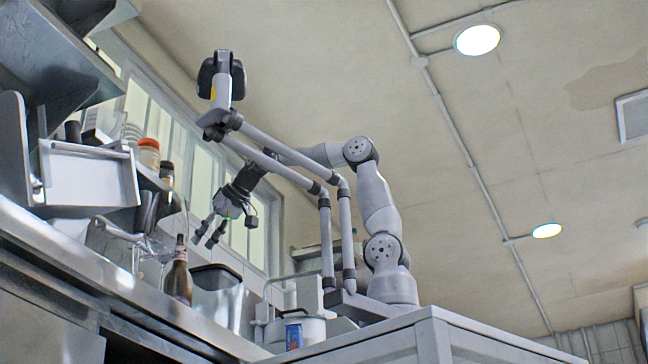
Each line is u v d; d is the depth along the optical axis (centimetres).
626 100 285.6
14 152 103.9
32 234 74.5
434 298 477.6
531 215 375.8
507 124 302.8
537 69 271.7
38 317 74.9
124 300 87.0
